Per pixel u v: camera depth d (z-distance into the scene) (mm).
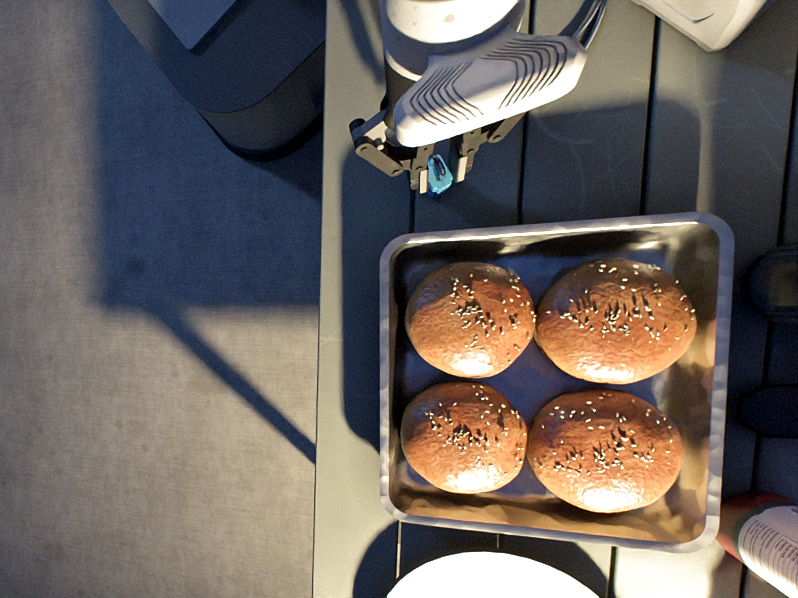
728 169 395
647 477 385
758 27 381
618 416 392
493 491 472
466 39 259
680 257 403
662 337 375
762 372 399
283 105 901
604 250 424
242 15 833
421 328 438
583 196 430
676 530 405
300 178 1112
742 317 399
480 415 426
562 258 437
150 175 1241
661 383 419
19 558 1504
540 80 247
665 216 380
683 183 405
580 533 419
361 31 480
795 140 380
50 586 1470
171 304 1252
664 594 434
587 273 398
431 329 433
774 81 381
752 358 400
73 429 1392
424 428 444
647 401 424
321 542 539
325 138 501
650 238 404
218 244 1194
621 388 430
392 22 271
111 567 1387
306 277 1127
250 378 1195
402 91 309
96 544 1398
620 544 409
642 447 385
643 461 385
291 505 1187
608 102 418
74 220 1331
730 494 412
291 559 1199
